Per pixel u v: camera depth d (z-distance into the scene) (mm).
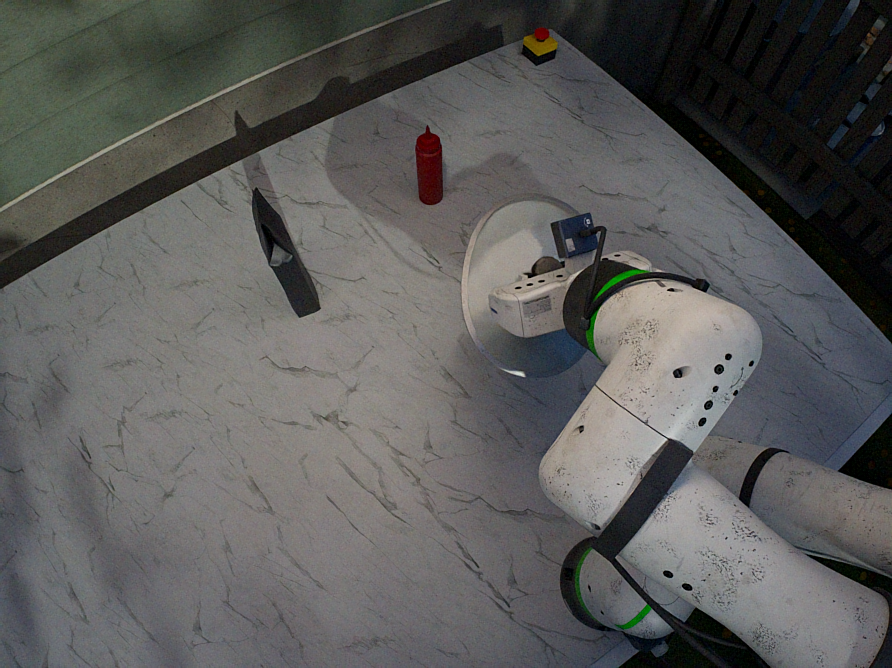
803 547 536
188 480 887
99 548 832
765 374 952
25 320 1039
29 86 1001
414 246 1096
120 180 1333
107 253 1111
